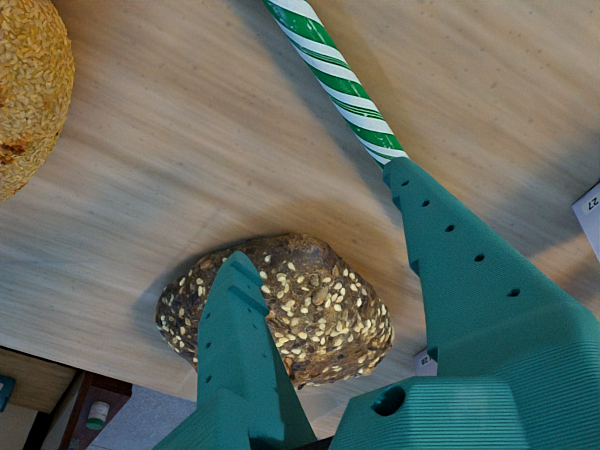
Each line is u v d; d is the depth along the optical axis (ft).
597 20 0.527
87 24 0.544
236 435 0.252
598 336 0.190
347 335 0.747
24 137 0.507
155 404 7.398
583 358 0.181
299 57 0.564
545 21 0.529
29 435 5.672
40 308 0.907
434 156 0.652
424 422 0.183
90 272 0.833
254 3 0.524
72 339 0.975
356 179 0.682
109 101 0.609
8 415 5.693
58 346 0.994
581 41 0.542
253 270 0.460
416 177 0.347
